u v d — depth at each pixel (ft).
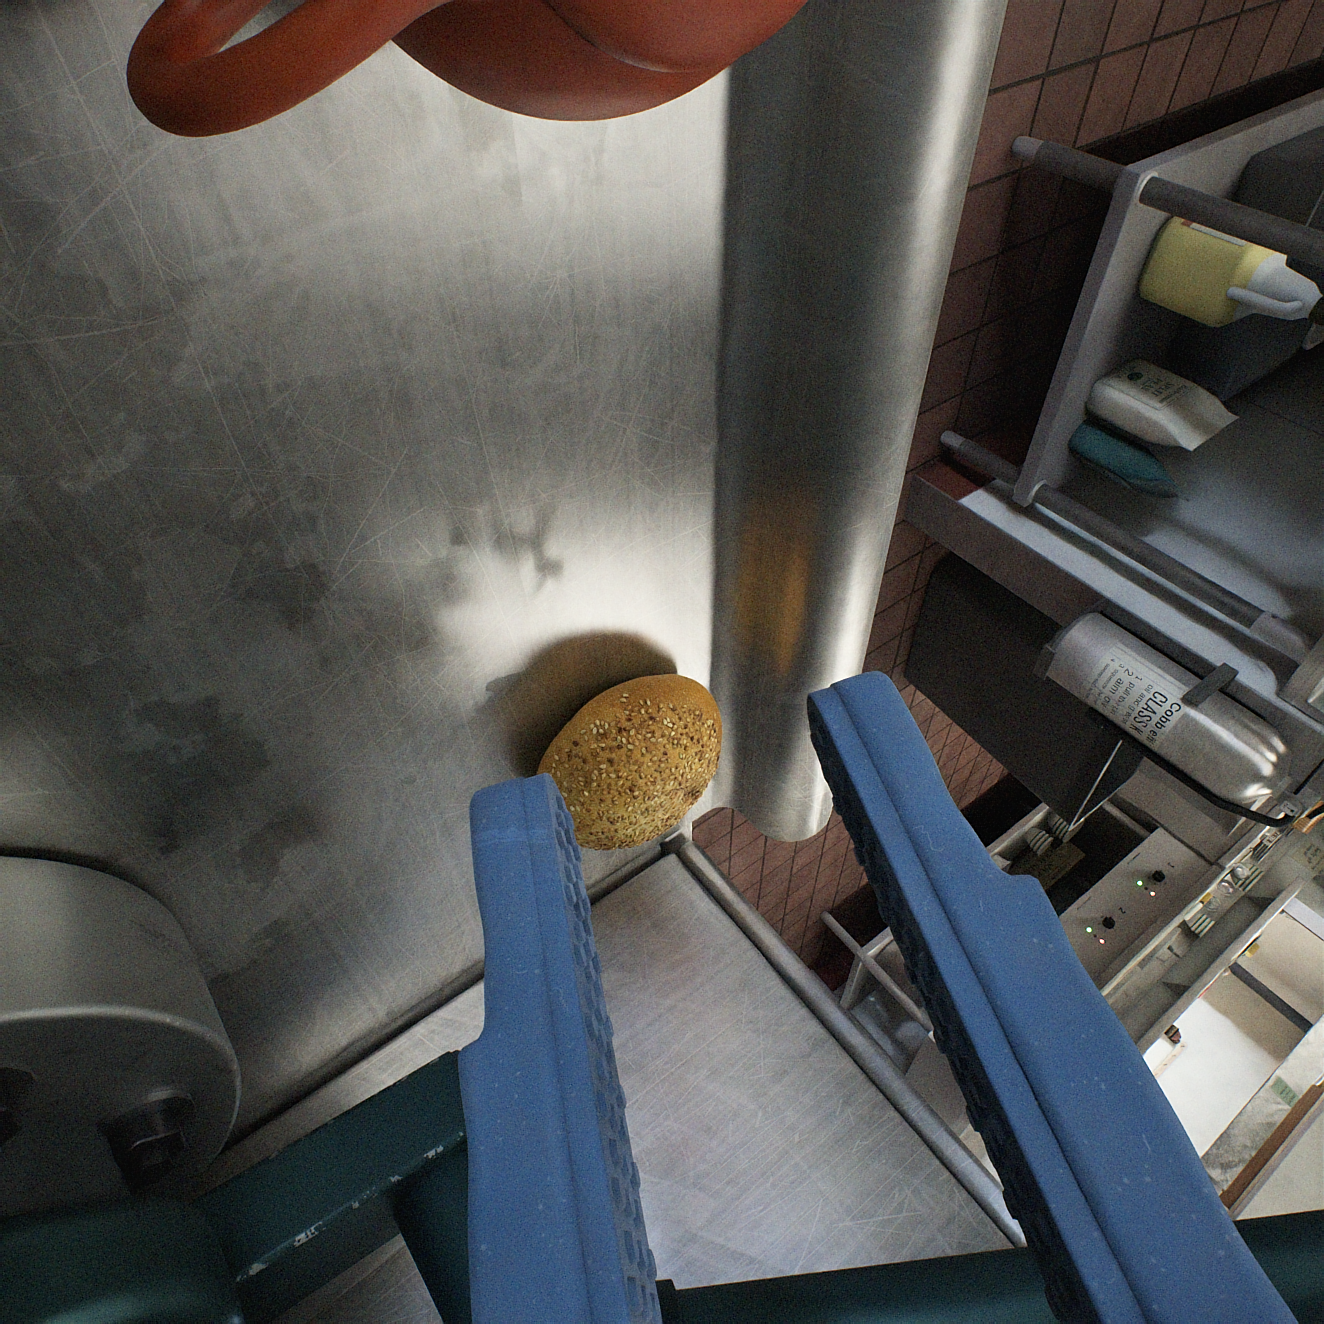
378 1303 1.001
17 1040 0.592
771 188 0.737
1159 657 5.562
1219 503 6.627
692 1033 1.196
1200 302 5.186
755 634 1.107
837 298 0.751
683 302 0.772
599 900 1.330
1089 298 5.314
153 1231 0.592
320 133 0.530
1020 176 5.548
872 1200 1.063
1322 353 8.006
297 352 0.597
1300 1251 0.787
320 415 0.633
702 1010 1.216
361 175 0.557
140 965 0.690
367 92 0.532
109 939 0.683
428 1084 0.815
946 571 8.027
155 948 0.725
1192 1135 36.855
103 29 0.445
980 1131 0.312
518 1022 0.318
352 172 0.553
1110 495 6.708
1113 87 5.585
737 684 1.191
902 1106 1.134
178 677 0.688
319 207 0.553
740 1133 1.113
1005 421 7.278
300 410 0.622
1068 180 5.871
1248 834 12.874
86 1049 0.637
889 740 0.371
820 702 0.395
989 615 7.707
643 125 0.652
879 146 0.660
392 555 0.743
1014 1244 1.041
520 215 0.636
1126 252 5.167
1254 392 7.605
